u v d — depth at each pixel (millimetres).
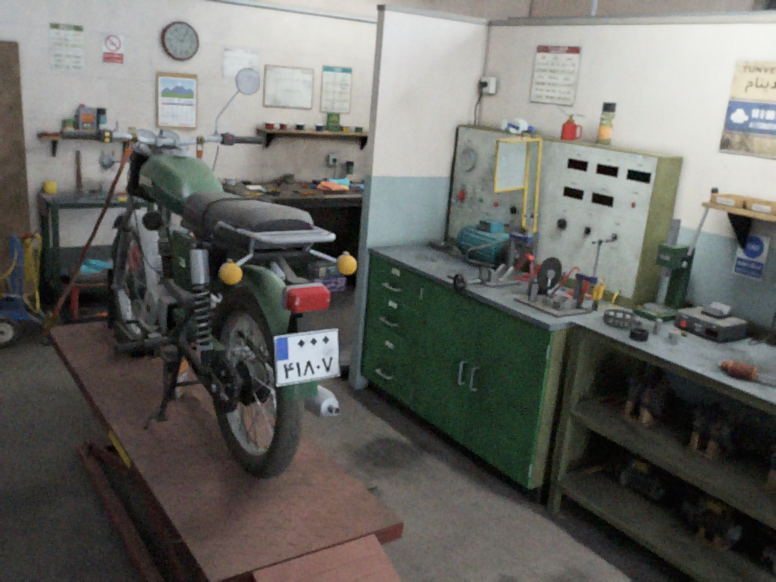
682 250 3138
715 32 3108
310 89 6148
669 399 3035
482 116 4325
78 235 5443
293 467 2490
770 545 2897
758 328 3043
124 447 2521
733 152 3082
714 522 2857
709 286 3226
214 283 2435
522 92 4047
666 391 3007
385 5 3815
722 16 3070
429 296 3754
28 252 4635
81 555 2737
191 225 2405
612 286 3452
